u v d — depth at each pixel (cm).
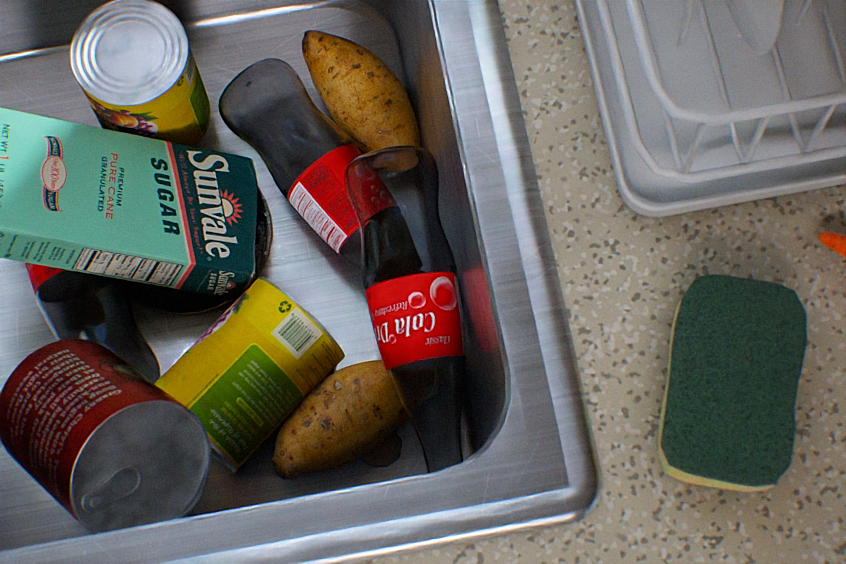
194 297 111.3
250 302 104.0
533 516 87.1
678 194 92.5
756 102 94.2
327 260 111.9
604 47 95.5
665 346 90.2
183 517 96.2
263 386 102.2
